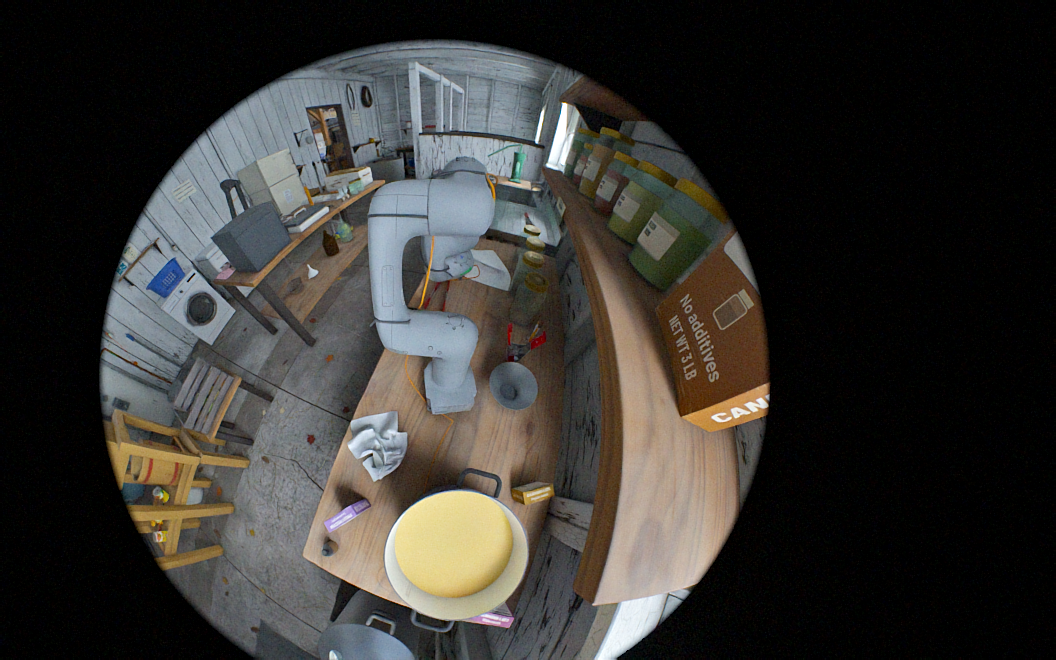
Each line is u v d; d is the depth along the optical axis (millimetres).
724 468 68
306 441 1306
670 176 92
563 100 237
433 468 468
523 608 371
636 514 72
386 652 268
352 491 442
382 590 331
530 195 1338
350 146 2823
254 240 806
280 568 872
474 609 216
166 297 1057
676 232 99
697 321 87
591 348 593
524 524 398
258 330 1801
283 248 1030
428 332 302
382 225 211
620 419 101
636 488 79
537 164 1595
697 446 82
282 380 1525
